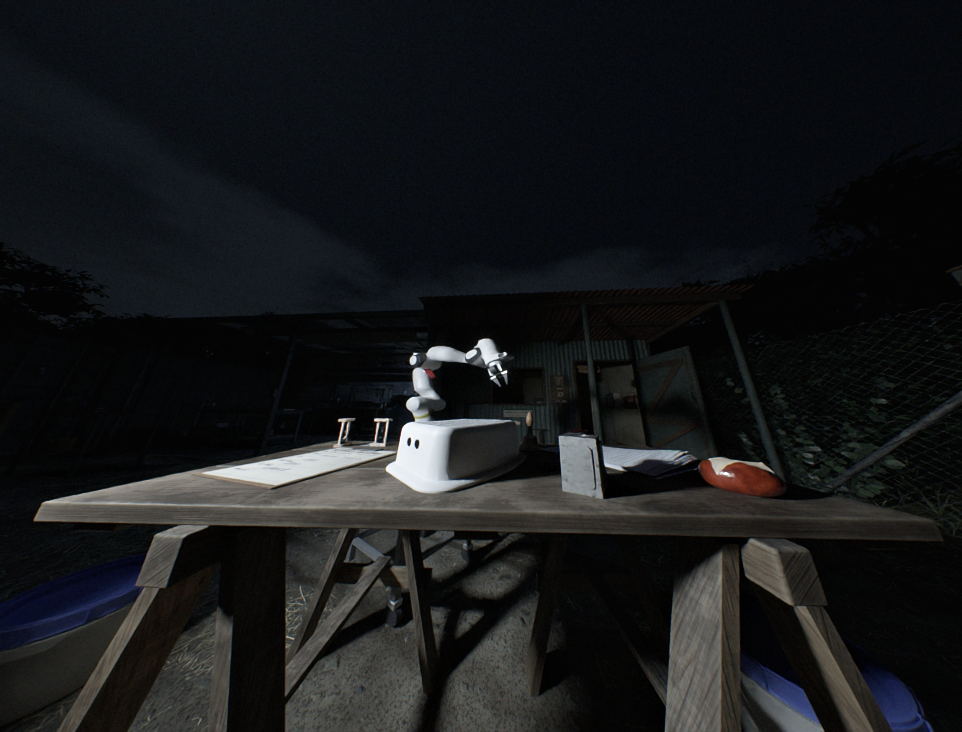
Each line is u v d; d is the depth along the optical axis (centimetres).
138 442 387.8
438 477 37.3
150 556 26.4
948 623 79.3
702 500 33.2
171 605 30.7
